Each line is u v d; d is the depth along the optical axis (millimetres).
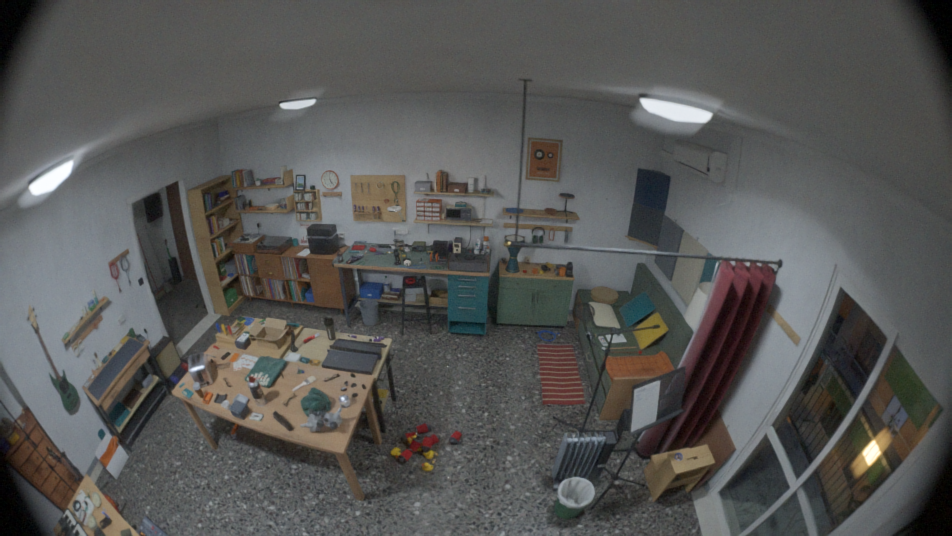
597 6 313
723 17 221
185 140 3408
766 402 1765
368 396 2571
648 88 1170
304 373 2532
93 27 67
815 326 1406
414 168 4242
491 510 2292
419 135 4074
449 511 2272
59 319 1266
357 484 2197
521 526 2149
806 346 1468
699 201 3092
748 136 2143
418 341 4276
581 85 1597
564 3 323
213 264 4045
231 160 4283
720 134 2599
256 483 2177
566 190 4230
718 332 2029
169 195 4558
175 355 3158
